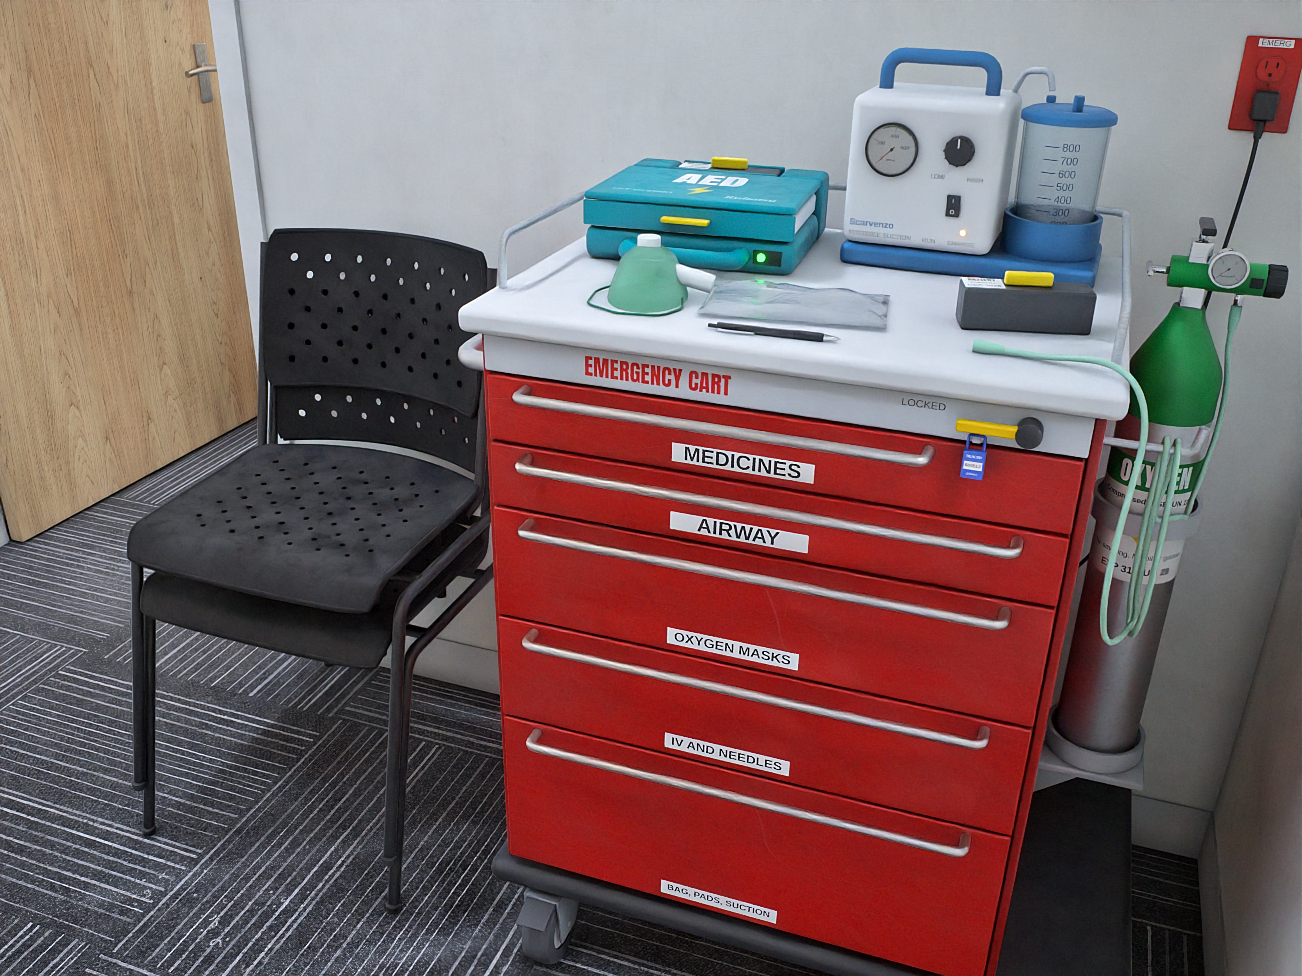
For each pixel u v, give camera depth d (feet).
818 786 4.691
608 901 5.348
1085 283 4.175
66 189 9.156
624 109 5.817
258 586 5.623
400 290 6.406
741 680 4.608
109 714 7.436
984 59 4.616
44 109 8.836
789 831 4.838
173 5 9.817
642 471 4.372
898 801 4.587
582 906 6.062
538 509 4.606
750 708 4.649
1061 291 4.079
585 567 4.643
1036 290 4.084
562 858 5.363
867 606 4.279
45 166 8.938
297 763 7.042
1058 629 4.121
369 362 6.569
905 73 5.301
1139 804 6.404
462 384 6.282
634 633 4.693
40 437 9.352
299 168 6.597
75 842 6.409
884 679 4.381
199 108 10.307
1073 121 4.448
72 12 8.907
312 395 6.762
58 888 6.104
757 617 4.462
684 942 5.858
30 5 8.559
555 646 4.861
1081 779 6.099
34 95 8.733
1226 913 5.554
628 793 5.058
